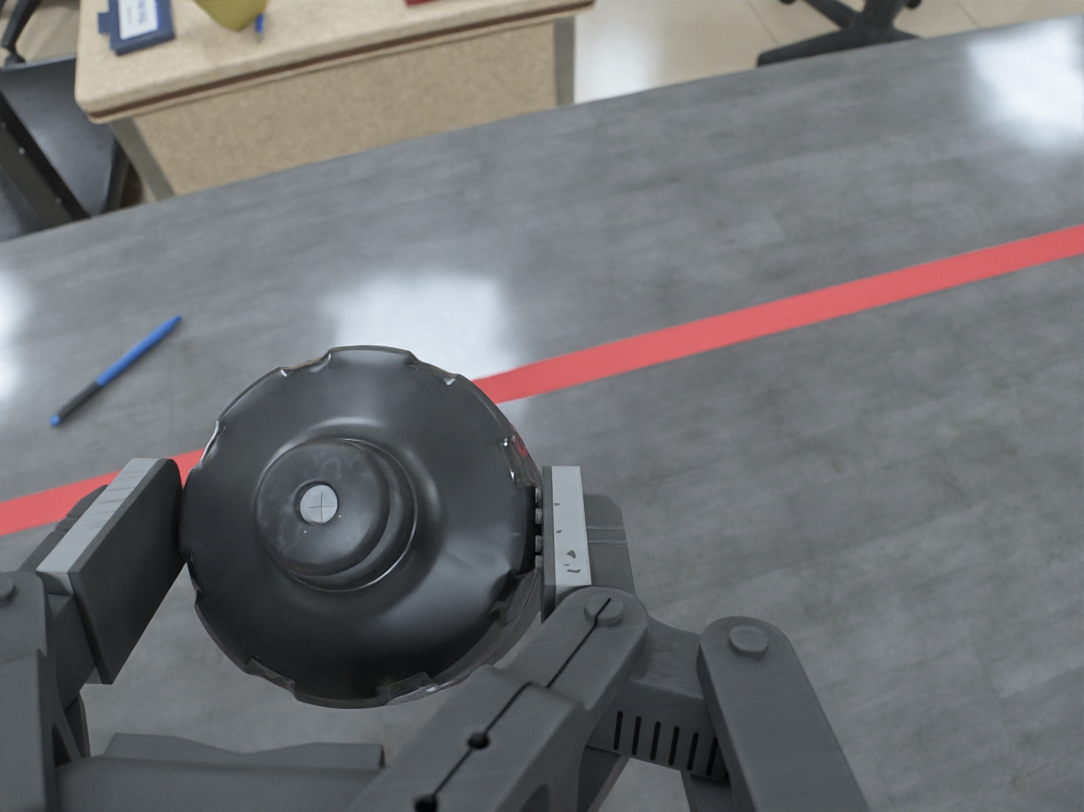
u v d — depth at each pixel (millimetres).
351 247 732
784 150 779
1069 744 522
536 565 122
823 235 729
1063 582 575
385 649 137
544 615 117
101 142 1712
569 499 135
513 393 658
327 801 81
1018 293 697
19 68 1844
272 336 689
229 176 1125
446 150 786
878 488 614
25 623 101
